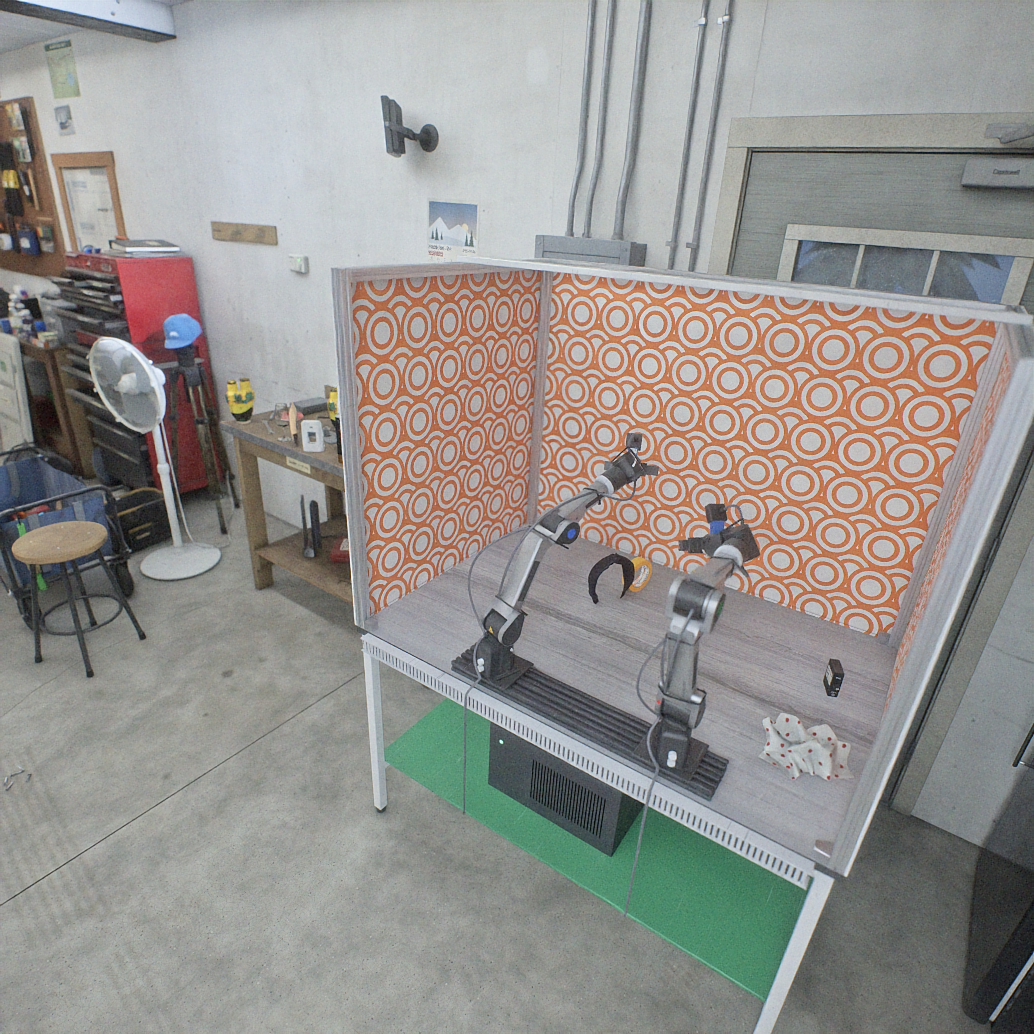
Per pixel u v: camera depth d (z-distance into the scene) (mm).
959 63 1541
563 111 2166
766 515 1968
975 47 1514
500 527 2336
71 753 2292
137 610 3109
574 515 1560
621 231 2131
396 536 1866
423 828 2094
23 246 4922
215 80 3146
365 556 1735
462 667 1637
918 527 1737
